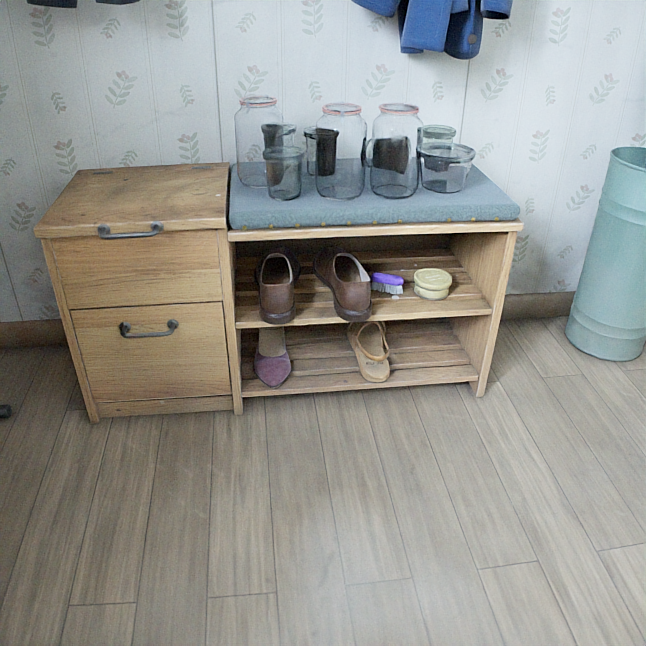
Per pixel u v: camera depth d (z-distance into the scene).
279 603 0.847
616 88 1.230
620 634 0.792
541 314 1.536
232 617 0.825
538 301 1.511
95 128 1.152
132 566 0.893
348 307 1.077
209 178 1.121
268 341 1.299
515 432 1.165
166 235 0.969
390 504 1.010
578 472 1.070
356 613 0.834
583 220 1.408
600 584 0.866
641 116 1.272
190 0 1.044
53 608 0.823
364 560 0.913
